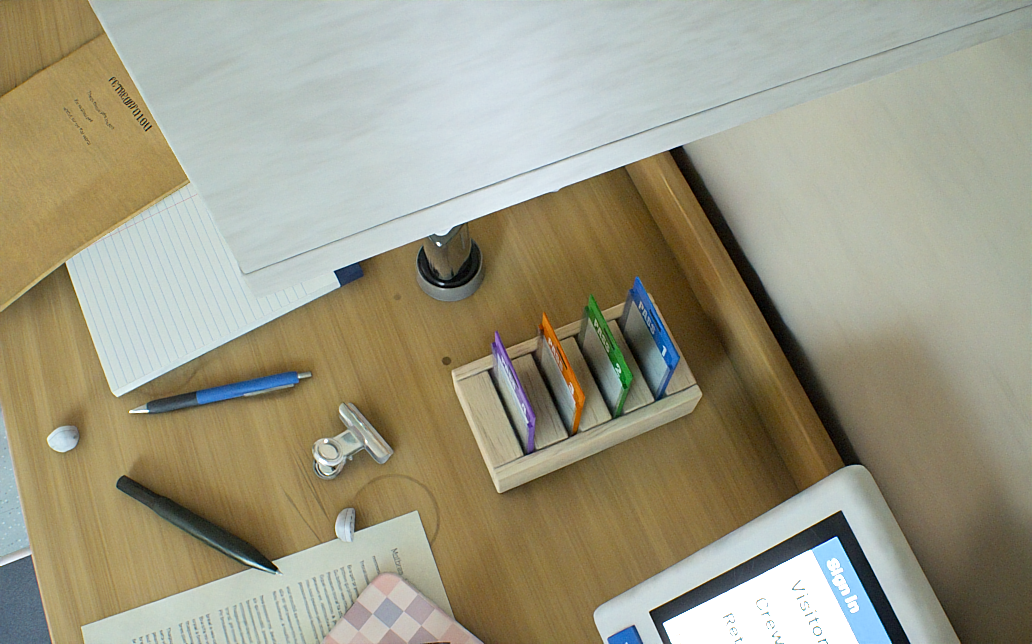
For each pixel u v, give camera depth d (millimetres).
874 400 555
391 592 598
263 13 164
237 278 687
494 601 610
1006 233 386
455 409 663
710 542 629
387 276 704
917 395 505
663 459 652
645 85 241
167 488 633
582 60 220
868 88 444
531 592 613
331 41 179
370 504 634
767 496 643
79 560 610
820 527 418
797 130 527
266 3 163
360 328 686
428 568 616
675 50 232
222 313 675
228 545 604
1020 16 295
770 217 602
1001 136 366
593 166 269
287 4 165
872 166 467
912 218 450
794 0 233
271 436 651
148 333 667
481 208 264
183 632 593
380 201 238
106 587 604
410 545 622
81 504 626
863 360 551
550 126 240
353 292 698
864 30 262
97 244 696
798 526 429
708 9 222
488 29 196
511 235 721
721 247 654
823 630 420
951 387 469
